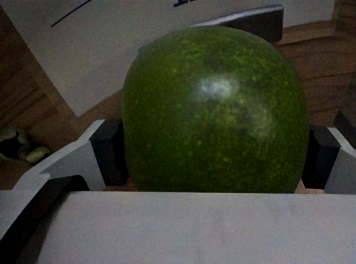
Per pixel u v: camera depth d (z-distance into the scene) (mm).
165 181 52
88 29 70
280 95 50
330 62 180
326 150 66
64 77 80
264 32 117
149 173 52
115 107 116
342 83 215
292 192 69
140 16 81
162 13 86
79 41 72
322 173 72
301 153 61
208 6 95
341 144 66
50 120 94
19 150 81
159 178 52
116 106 116
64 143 112
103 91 102
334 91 221
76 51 74
